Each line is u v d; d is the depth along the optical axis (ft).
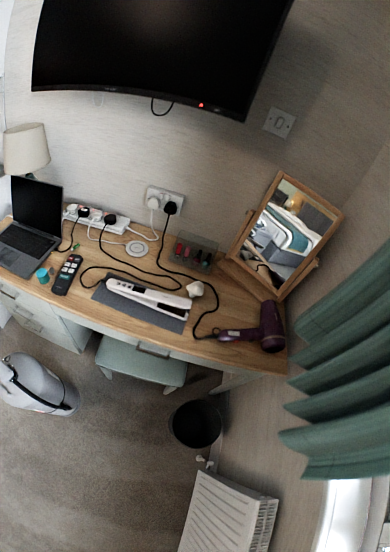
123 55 1.026
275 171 2.077
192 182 2.394
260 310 2.362
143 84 1.206
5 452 1.954
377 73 0.901
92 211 2.697
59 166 2.447
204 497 1.912
